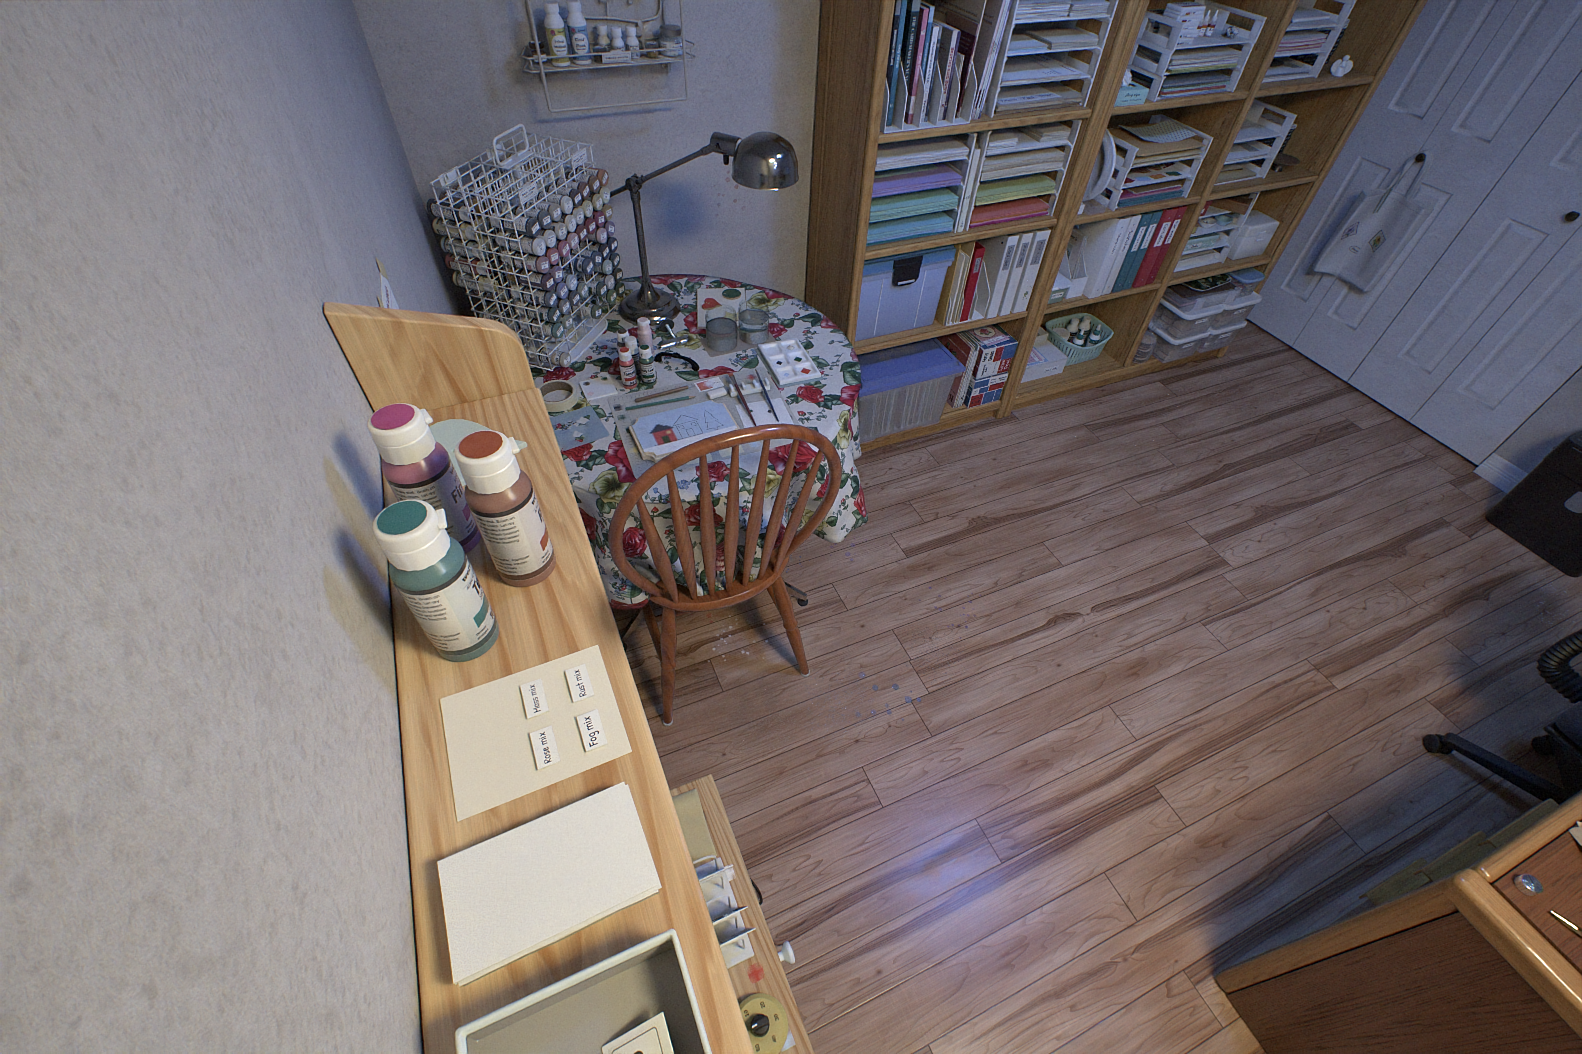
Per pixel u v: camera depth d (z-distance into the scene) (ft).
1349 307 9.952
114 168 0.794
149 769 0.559
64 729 0.486
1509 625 7.391
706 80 6.073
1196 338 9.701
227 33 1.431
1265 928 5.323
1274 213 9.299
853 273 6.798
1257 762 6.230
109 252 0.730
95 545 0.574
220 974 0.570
